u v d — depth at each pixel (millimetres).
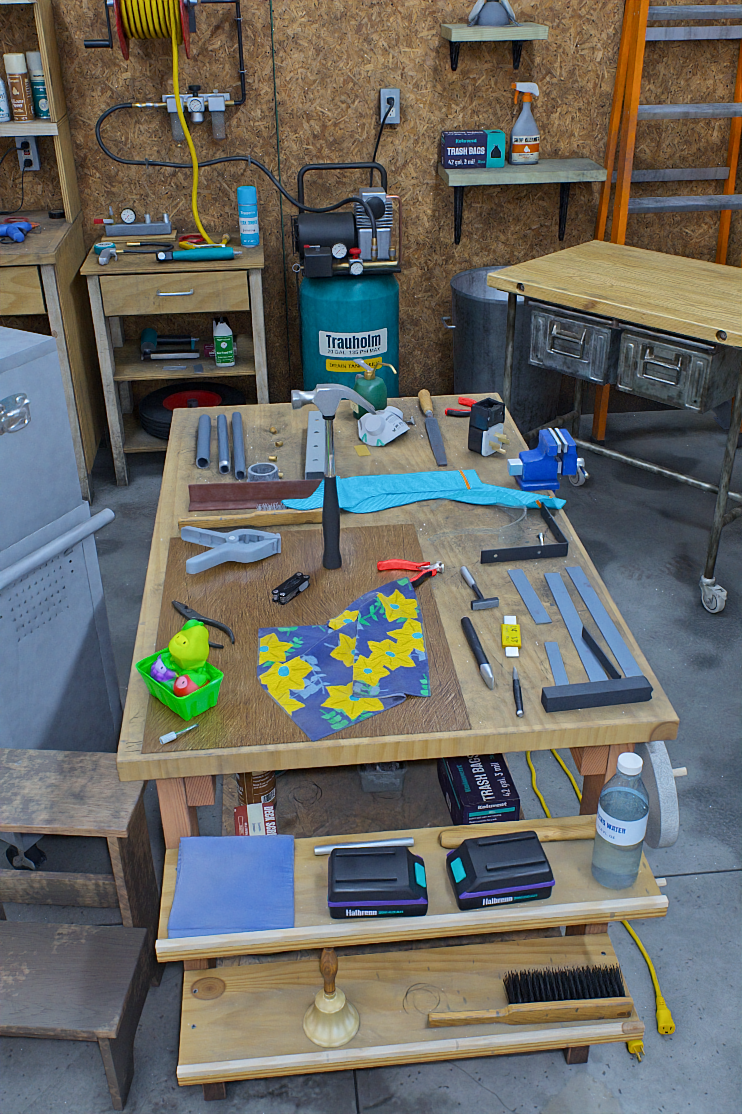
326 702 1444
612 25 3634
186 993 1580
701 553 3367
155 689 1436
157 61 3550
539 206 3919
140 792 1731
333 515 1706
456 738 1385
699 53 3707
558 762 2517
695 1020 1911
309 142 3727
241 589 1703
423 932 1361
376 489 1994
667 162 3885
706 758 2523
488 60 3650
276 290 3979
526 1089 1800
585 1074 1822
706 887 2179
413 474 2052
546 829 1485
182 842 1474
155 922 1943
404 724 1404
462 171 3647
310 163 3762
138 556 3393
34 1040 1892
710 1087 1799
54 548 1940
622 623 1608
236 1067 1463
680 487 3775
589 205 3936
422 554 1794
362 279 3575
